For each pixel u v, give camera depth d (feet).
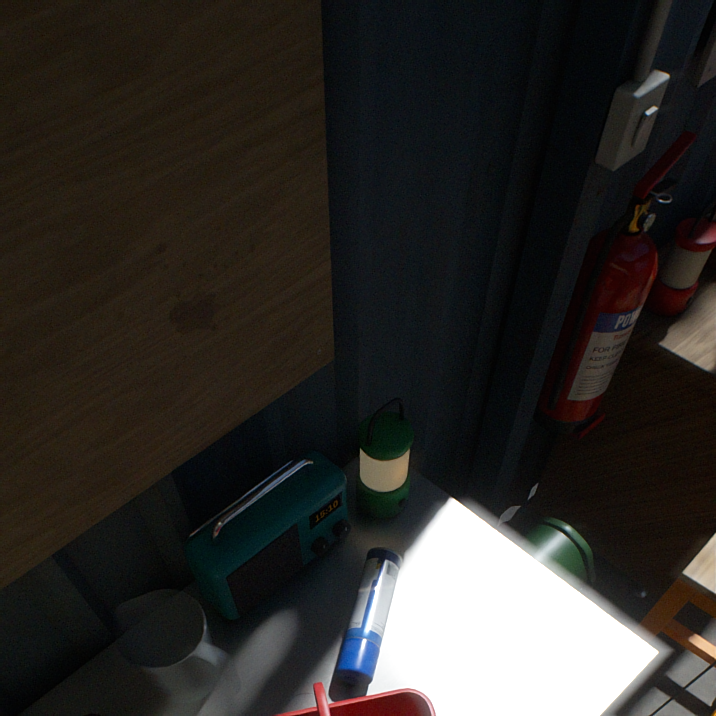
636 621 6.297
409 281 3.172
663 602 3.651
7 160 1.571
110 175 1.759
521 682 3.047
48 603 2.825
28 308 1.840
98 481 2.446
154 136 1.772
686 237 4.008
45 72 1.510
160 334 2.207
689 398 4.518
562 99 2.803
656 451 5.002
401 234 2.912
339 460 3.804
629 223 3.525
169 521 2.982
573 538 4.811
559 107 2.833
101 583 3.041
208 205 2.018
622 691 3.014
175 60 1.685
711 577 3.386
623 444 5.189
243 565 2.848
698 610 6.328
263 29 1.787
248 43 1.784
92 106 1.622
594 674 3.053
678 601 3.563
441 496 3.540
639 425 4.963
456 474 5.149
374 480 3.241
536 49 2.736
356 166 2.398
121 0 1.521
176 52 1.674
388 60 2.278
